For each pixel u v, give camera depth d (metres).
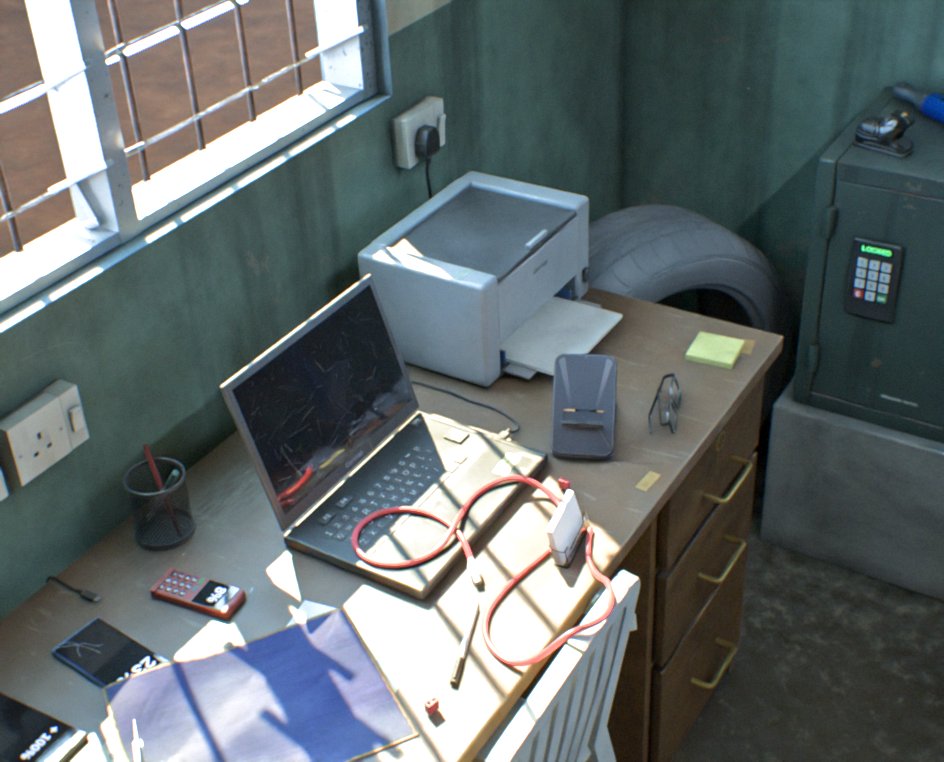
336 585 1.765
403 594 1.745
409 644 1.669
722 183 3.066
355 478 1.922
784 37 2.819
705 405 2.072
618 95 3.069
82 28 1.704
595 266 2.658
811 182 2.947
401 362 2.018
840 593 2.805
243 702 1.600
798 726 2.515
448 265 2.086
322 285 2.249
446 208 2.265
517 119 2.683
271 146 2.087
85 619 1.734
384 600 1.738
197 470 1.988
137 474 1.969
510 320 2.130
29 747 1.549
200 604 1.728
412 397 2.037
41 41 1.740
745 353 2.188
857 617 2.746
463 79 2.467
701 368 2.158
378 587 1.759
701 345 2.196
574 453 1.959
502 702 1.585
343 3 2.188
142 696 1.604
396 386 2.007
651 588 2.065
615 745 2.285
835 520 2.816
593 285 2.630
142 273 1.867
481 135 2.575
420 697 1.596
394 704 1.586
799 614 2.759
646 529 1.997
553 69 2.761
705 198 3.109
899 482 2.685
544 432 2.030
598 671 1.791
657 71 3.015
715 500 2.098
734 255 2.729
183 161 2.086
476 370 2.117
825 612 2.761
